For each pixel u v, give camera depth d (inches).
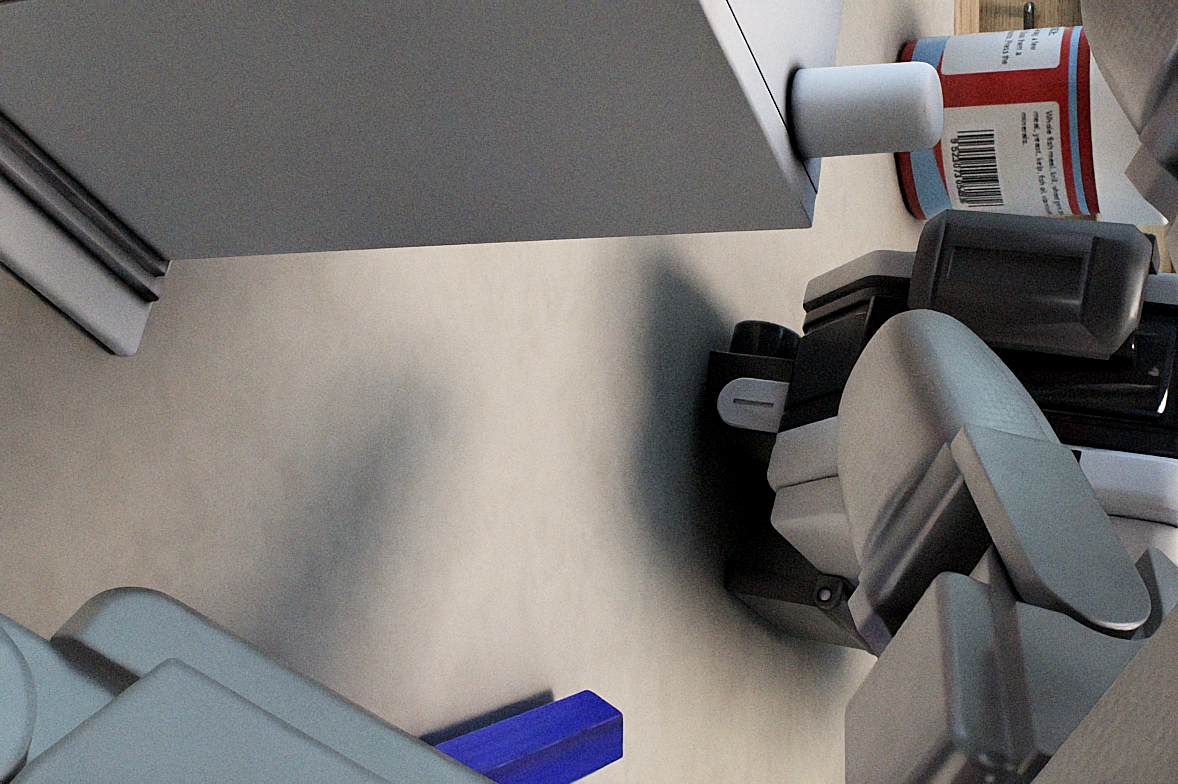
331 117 5.05
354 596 7.85
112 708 2.38
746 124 4.68
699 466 12.28
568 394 10.13
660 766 11.54
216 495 6.86
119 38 4.85
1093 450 9.64
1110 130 16.92
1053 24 63.79
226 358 6.93
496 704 9.22
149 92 5.11
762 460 11.81
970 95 17.66
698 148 4.84
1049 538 5.98
